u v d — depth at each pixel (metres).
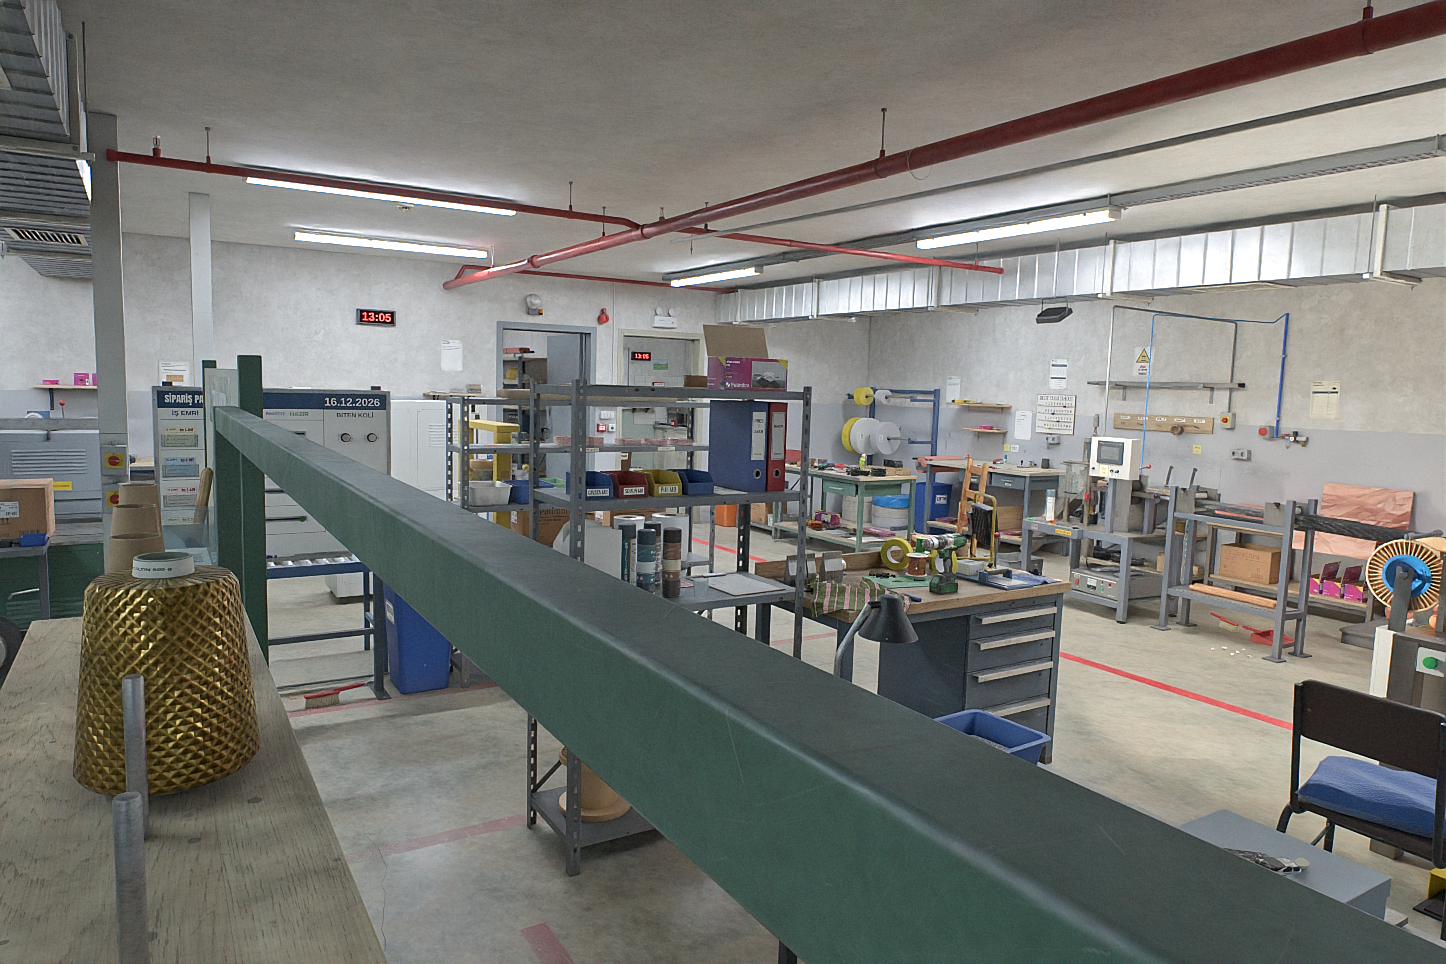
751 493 3.244
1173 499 6.310
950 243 6.009
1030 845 0.099
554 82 3.379
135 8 2.789
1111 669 5.419
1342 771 2.669
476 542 0.270
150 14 2.833
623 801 3.213
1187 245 5.701
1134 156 4.171
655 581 3.317
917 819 0.105
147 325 7.595
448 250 7.548
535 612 0.207
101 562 4.260
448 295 8.851
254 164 4.863
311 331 8.252
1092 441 6.694
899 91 3.364
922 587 3.665
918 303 7.703
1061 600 3.879
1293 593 6.947
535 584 0.217
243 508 1.333
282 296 8.099
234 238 7.624
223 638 0.671
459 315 8.926
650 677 0.160
